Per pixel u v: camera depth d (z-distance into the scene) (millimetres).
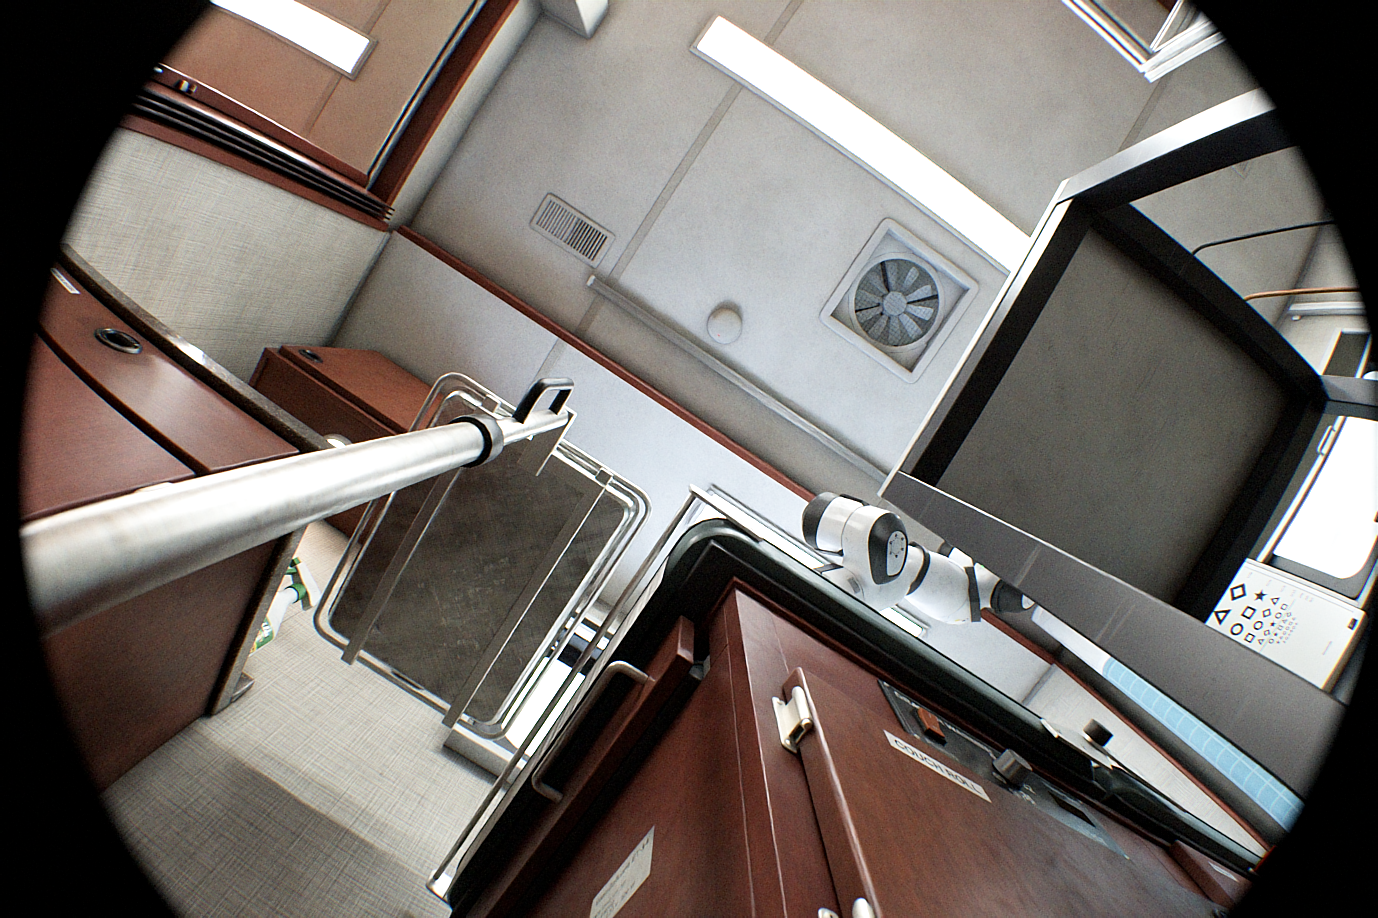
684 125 1884
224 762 747
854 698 499
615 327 1997
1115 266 667
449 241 1947
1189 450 705
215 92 1026
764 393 2008
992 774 516
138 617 528
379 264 1815
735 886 261
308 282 1567
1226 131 393
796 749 348
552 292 1977
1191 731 1286
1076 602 339
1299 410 669
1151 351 684
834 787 296
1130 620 294
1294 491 1570
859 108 1862
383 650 858
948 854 292
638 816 436
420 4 1803
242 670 816
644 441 1914
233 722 811
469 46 1646
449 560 834
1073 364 687
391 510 821
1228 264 1947
